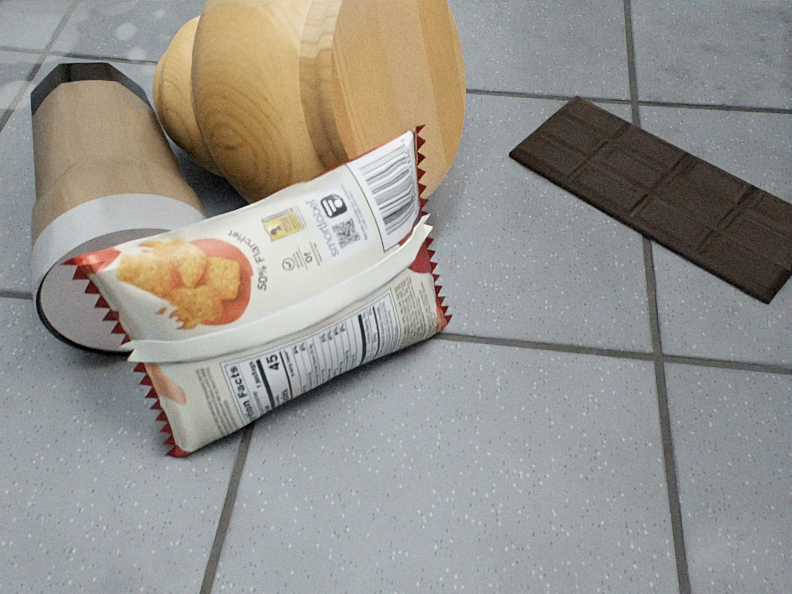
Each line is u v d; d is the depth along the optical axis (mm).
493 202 447
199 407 327
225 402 326
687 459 353
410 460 351
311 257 309
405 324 352
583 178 448
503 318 398
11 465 350
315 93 330
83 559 326
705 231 424
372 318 337
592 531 333
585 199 445
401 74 362
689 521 336
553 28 545
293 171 350
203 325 301
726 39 536
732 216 433
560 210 443
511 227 436
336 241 313
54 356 384
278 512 337
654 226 427
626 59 525
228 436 358
